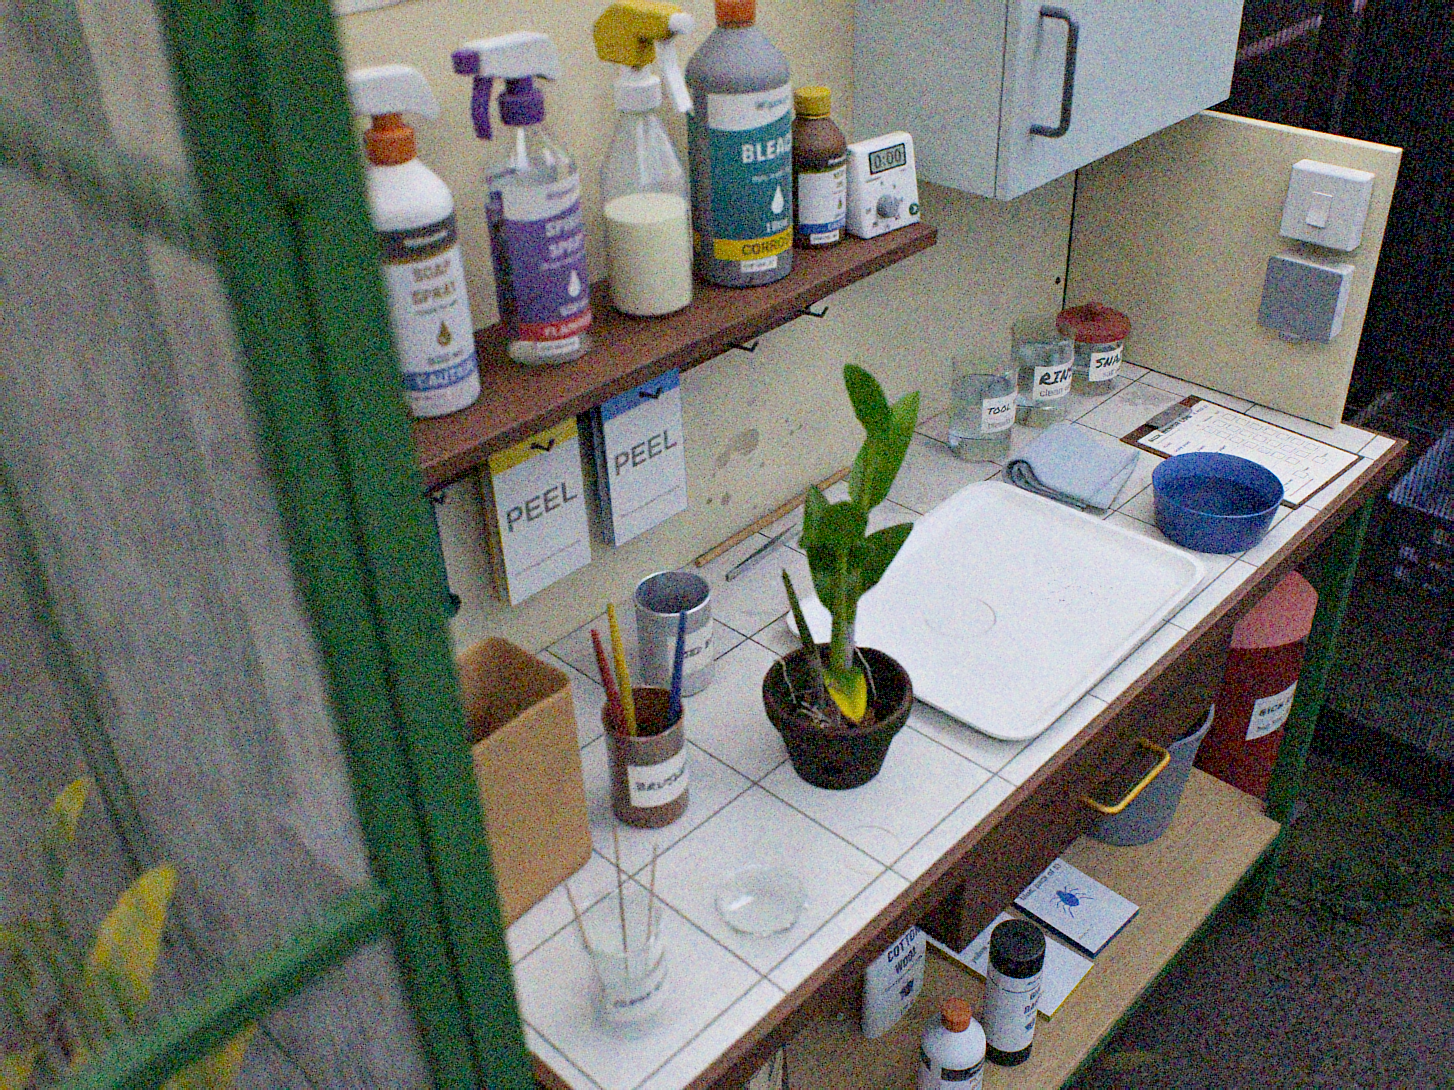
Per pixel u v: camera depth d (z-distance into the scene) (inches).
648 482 53.31
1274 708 84.39
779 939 42.36
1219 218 66.66
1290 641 81.07
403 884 23.87
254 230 17.38
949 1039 61.16
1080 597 56.22
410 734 22.66
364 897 23.78
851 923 42.77
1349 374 65.71
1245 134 63.95
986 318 69.94
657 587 52.36
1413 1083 74.35
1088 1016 69.12
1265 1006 78.98
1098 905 74.40
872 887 43.96
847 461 65.62
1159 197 68.44
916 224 53.14
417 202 37.97
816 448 63.40
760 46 44.90
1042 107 52.37
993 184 53.13
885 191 51.77
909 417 45.29
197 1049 21.85
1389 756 92.35
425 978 25.23
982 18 50.33
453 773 23.75
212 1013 21.85
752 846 45.66
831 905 43.41
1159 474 60.83
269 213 17.44
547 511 49.91
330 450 19.46
